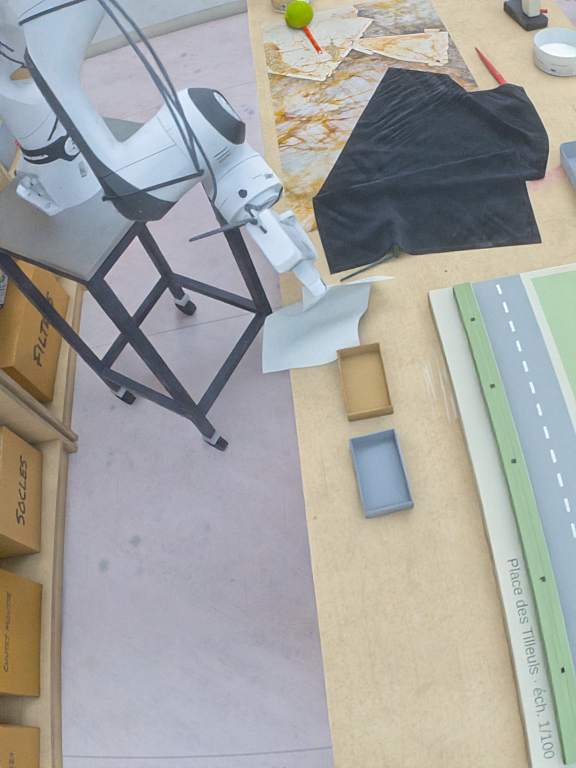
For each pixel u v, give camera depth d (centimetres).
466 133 101.8
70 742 139.6
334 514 74.8
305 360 86.0
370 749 60.3
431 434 77.1
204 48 280.8
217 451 172.6
